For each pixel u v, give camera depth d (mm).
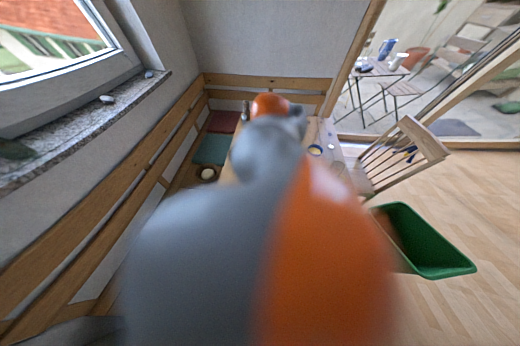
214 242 83
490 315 1125
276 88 1526
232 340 70
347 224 85
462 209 1546
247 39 1277
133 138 846
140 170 864
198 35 1299
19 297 550
